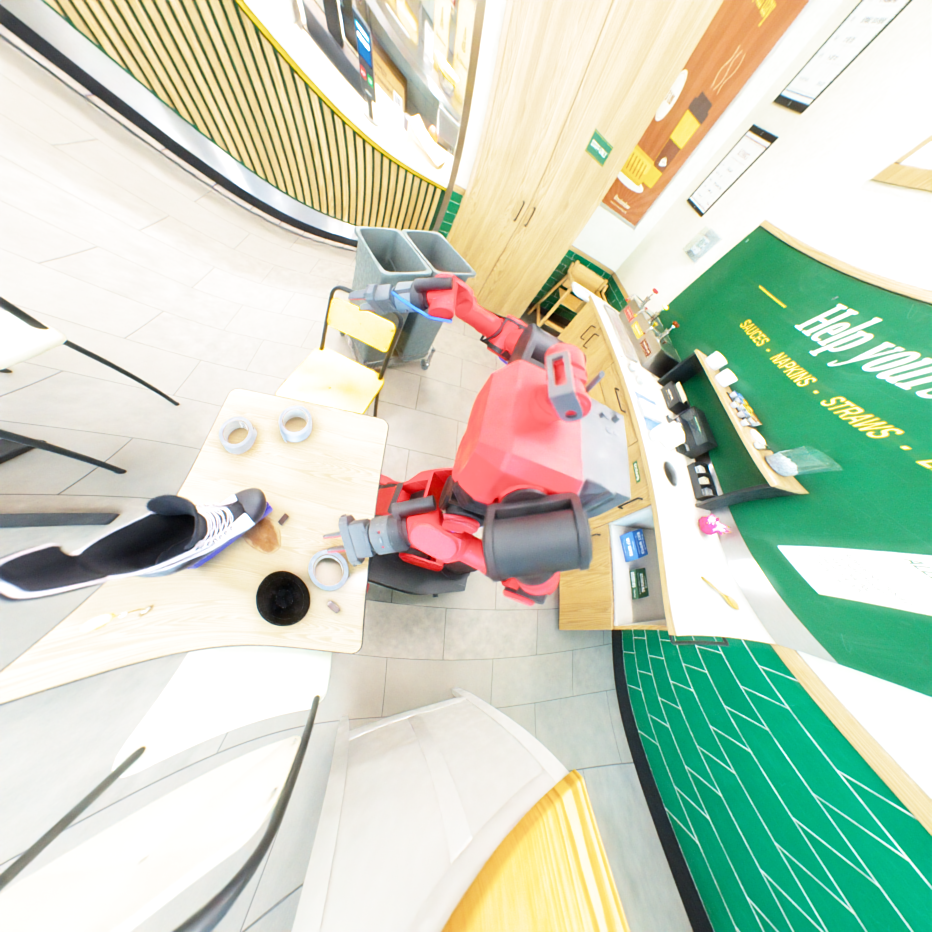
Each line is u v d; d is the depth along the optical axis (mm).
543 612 1760
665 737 1428
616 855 1369
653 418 1495
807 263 1359
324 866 649
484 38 1649
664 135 1879
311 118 1896
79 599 1061
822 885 1150
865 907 1107
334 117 1885
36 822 938
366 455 979
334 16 1868
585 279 2528
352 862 639
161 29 1860
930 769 1015
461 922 518
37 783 950
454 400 2197
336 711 1147
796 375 1247
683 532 1237
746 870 1265
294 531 792
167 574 531
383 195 2159
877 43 1569
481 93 1739
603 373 572
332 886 625
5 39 2056
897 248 1230
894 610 1017
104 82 2062
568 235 1934
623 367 1634
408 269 1499
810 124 1611
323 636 700
